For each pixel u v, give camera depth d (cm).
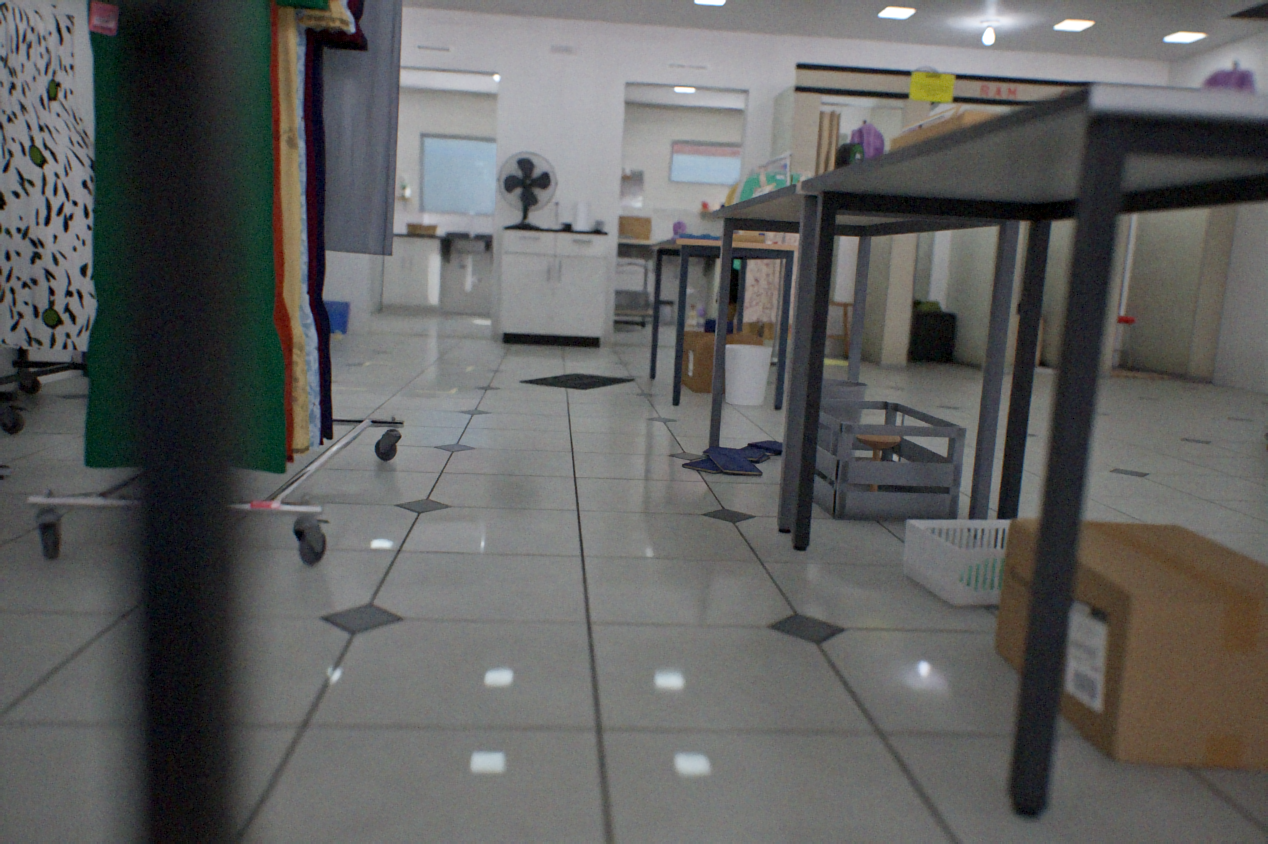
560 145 770.1
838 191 213.1
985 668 162.4
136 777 29.2
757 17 722.4
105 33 26.1
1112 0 638.8
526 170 750.1
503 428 370.4
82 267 243.3
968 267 770.1
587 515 247.8
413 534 222.8
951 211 216.6
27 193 236.2
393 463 297.9
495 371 560.8
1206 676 130.2
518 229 734.5
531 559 208.7
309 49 215.5
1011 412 226.0
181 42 26.3
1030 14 679.8
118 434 27.7
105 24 26.1
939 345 780.7
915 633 176.8
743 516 255.2
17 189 235.2
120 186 26.7
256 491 254.9
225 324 28.0
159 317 27.3
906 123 685.1
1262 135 107.0
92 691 137.6
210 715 29.1
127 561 28.3
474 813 112.0
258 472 276.6
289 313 209.0
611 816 112.8
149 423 27.7
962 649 170.3
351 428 354.0
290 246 206.8
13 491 242.7
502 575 197.0
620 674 152.1
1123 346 826.3
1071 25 702.1
